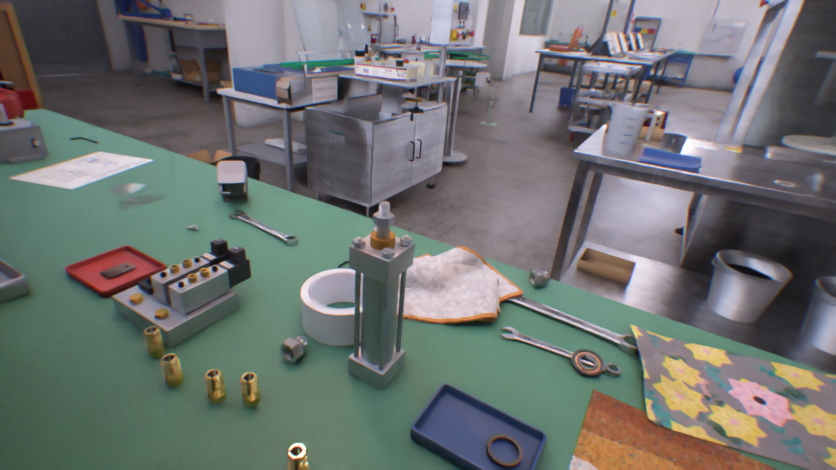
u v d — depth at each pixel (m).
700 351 0.550
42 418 0.403
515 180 3.670
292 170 3.001
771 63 1.758
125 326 0.520
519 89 8.787
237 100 3.023
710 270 2.125
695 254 2.135
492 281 0.594
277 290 0.606
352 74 2.446
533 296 0.636
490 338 0.545
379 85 2.793
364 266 0.407
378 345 0.447
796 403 0.483
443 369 0.491
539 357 0.520
